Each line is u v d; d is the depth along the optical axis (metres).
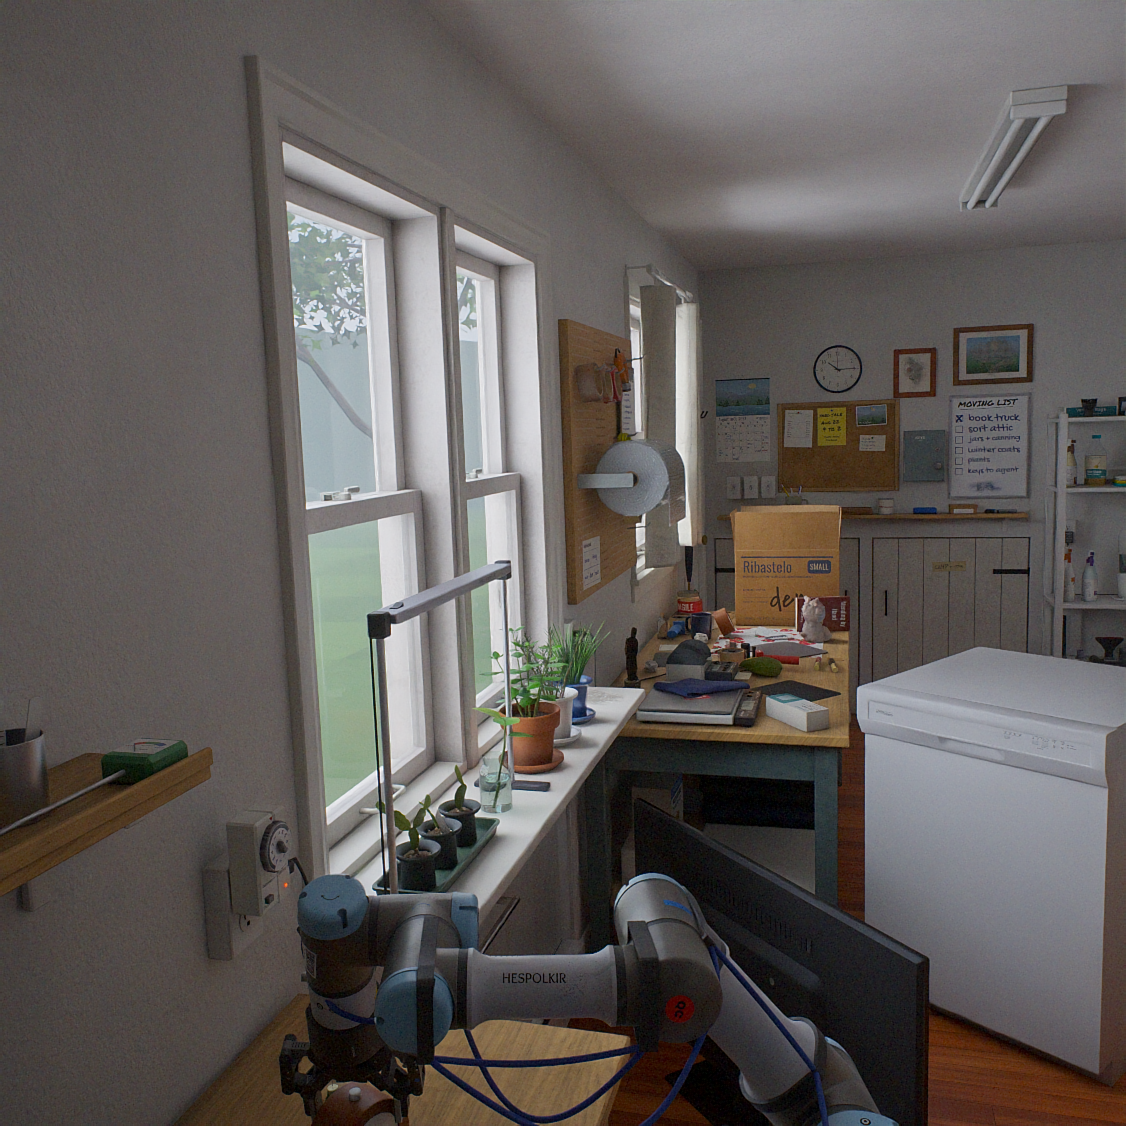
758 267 5.283
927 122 2.772
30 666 0.989
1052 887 2.379
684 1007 0.827
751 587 4.179
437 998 0.810
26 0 0.984
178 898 1.208
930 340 5.106
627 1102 2.410
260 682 1.376
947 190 3.630
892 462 5.219
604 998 0.835
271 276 1.370
